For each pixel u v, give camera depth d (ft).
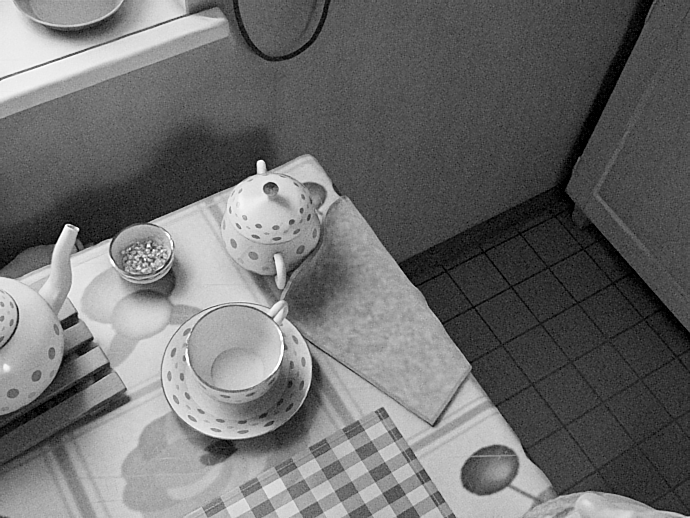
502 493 2.599
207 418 2.608
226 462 2.592
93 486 2.526
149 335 2.798
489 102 4.695
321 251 2.977
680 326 5.834
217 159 3.773
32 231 3.481
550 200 6.213
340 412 2.703
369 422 2.689
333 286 2.931
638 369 5.637
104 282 2.891
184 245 2.991
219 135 3.651
